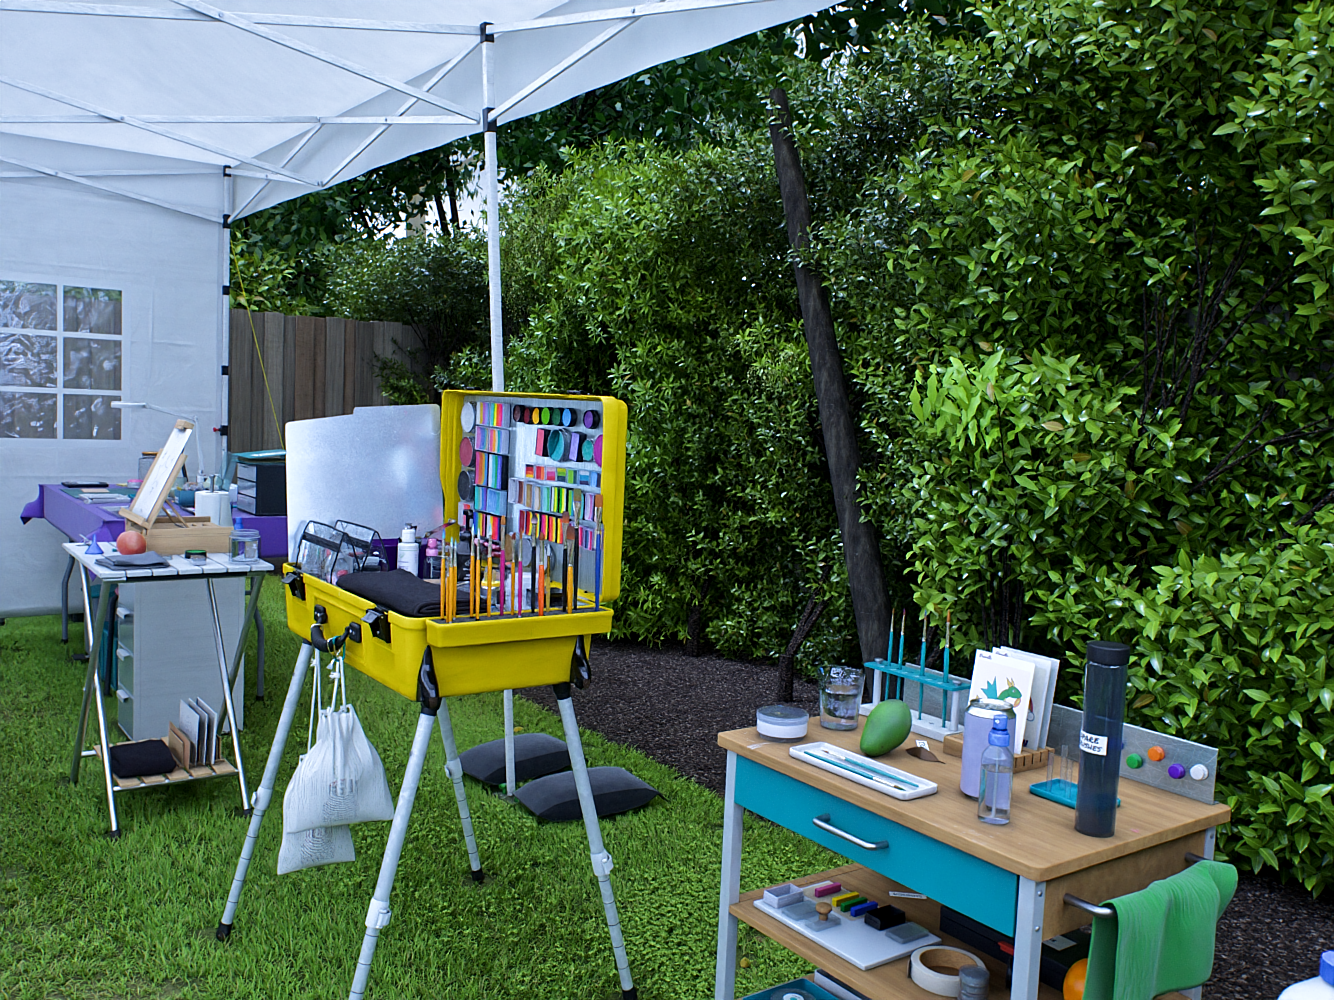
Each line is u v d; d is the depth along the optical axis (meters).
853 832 1.576
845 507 4.642
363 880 2.924
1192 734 3.217
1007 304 3.775
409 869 2.966
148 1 4.236
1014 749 1.689
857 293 4.838
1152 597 3.276
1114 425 3.511
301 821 2.248
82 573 3.472
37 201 5.373
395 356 8.306
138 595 3.894
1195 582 3.257
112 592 5.013
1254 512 3.624
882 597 4.561
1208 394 3.852
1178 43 3.406
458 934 2.687
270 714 4.367
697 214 5.231
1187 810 1.539
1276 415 3.656
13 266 5.342
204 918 2.691
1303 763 2.988
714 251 5.532
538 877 3.007
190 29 4.327
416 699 2.064
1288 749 3.109
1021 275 3.789
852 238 4.815
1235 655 3.146
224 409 5.910
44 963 2.447
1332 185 3.108
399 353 8.321
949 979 1.547
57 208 5.423
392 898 2.848
